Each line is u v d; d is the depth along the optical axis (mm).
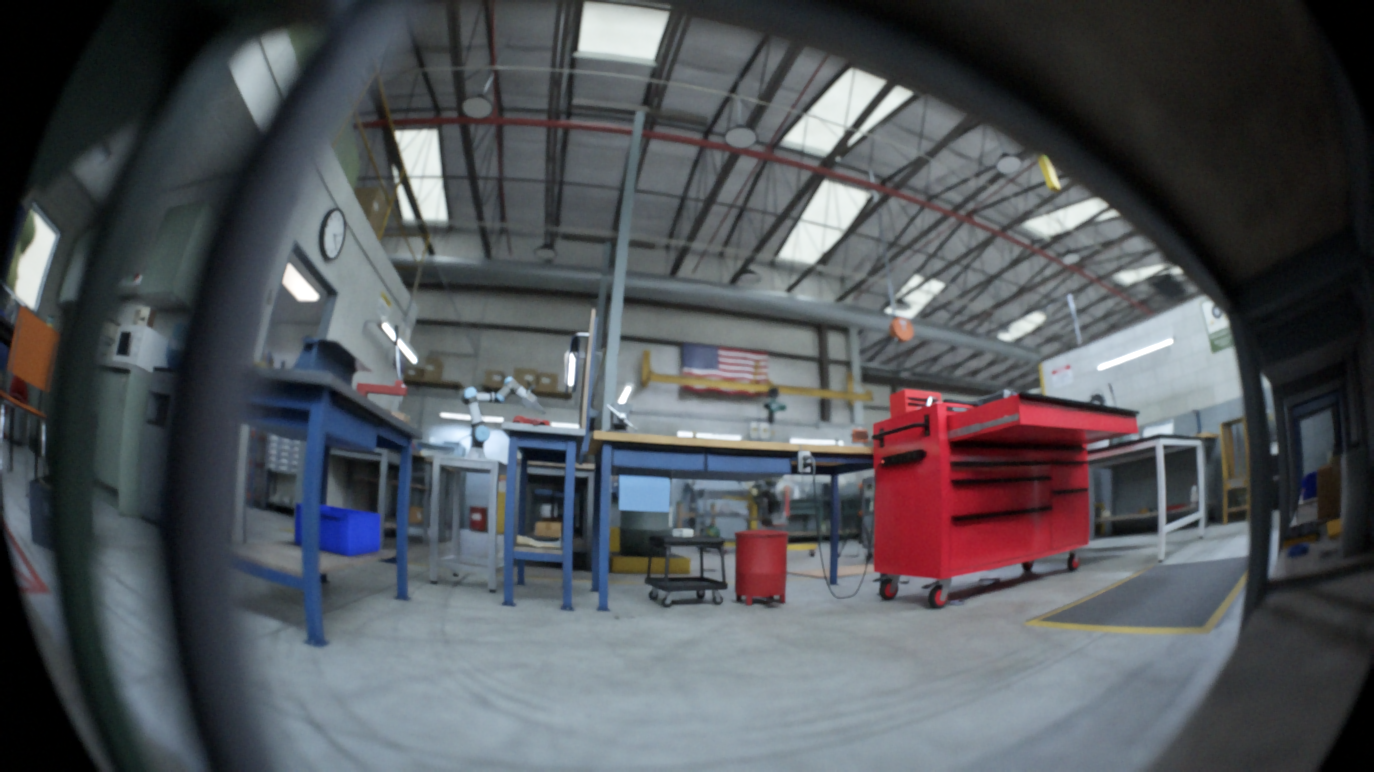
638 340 9799
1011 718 763
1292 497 930
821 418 10523
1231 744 125
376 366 4393
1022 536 2312
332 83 150
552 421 8537
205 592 95
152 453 92
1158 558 1960
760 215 9539
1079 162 351
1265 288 442
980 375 16302
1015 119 324
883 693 1098
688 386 9634
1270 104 143
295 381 1072
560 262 9707
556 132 5417
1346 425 560
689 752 809
